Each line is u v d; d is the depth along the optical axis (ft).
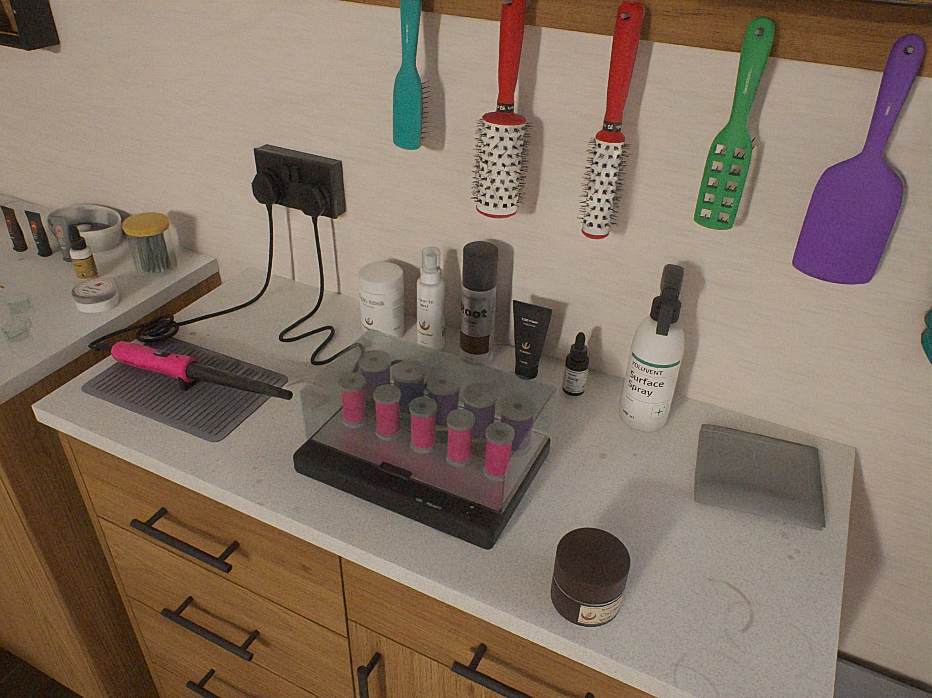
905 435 3.092
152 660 4.489
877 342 2.946
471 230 3.545
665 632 2.443
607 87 2.720
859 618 3.690
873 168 2.444
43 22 4.018
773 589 2.595
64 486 3.911
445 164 3.422
